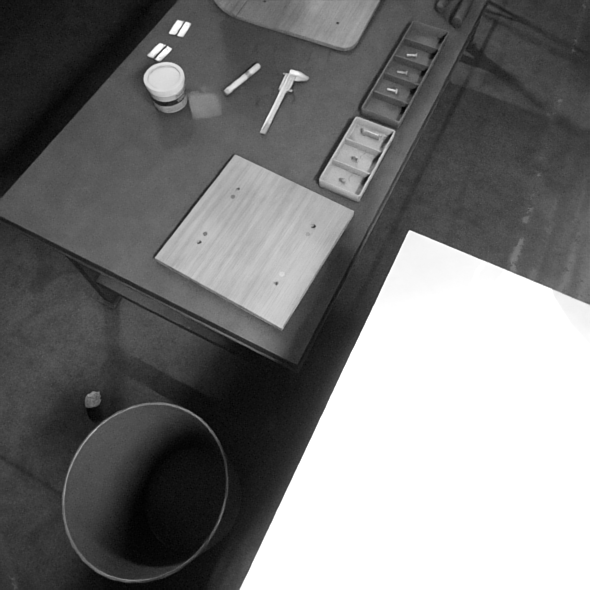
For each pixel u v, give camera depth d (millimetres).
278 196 1194
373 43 1430
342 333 1683
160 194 1224
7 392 1616
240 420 1569
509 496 710
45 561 1415
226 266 1118
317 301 1100
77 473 1070
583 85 2132
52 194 1228
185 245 1142
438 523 697
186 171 1251
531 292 841
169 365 1646
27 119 2096
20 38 2300
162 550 1348
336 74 1382
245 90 1362
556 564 675
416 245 881
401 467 729
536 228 1842
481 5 1491
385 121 1291
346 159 1256
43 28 2326
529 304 832
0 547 1431
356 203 1205
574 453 733
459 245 1817
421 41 1427
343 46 1410
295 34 1436
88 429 1564
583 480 718
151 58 1418
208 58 1415
